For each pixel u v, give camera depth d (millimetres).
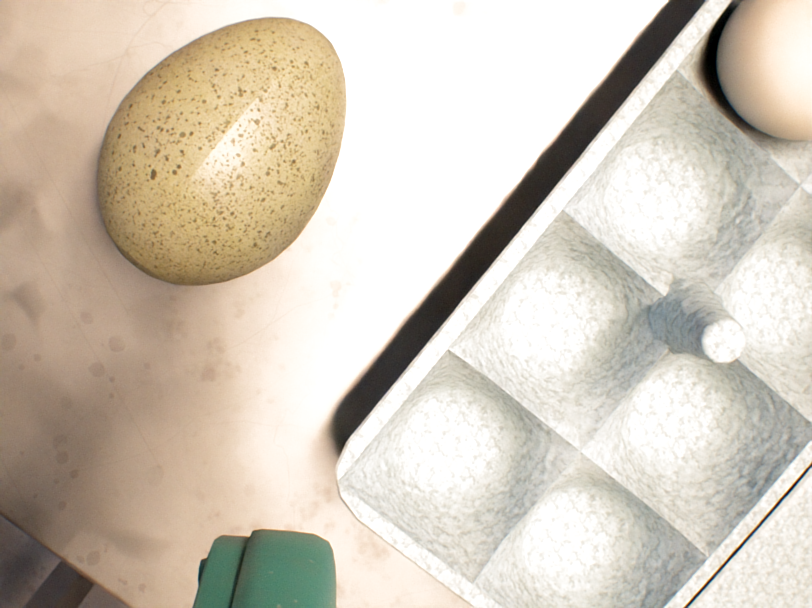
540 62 309
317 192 278
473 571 299
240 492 331
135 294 321
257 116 258
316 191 277
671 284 292
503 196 315
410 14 307
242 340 323
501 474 319
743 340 257
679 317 277
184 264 270
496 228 317
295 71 265
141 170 258
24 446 329
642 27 307
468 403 321
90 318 323
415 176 315
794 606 330
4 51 310
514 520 302
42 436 329
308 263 319
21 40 309
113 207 267
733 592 330
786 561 328
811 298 314
